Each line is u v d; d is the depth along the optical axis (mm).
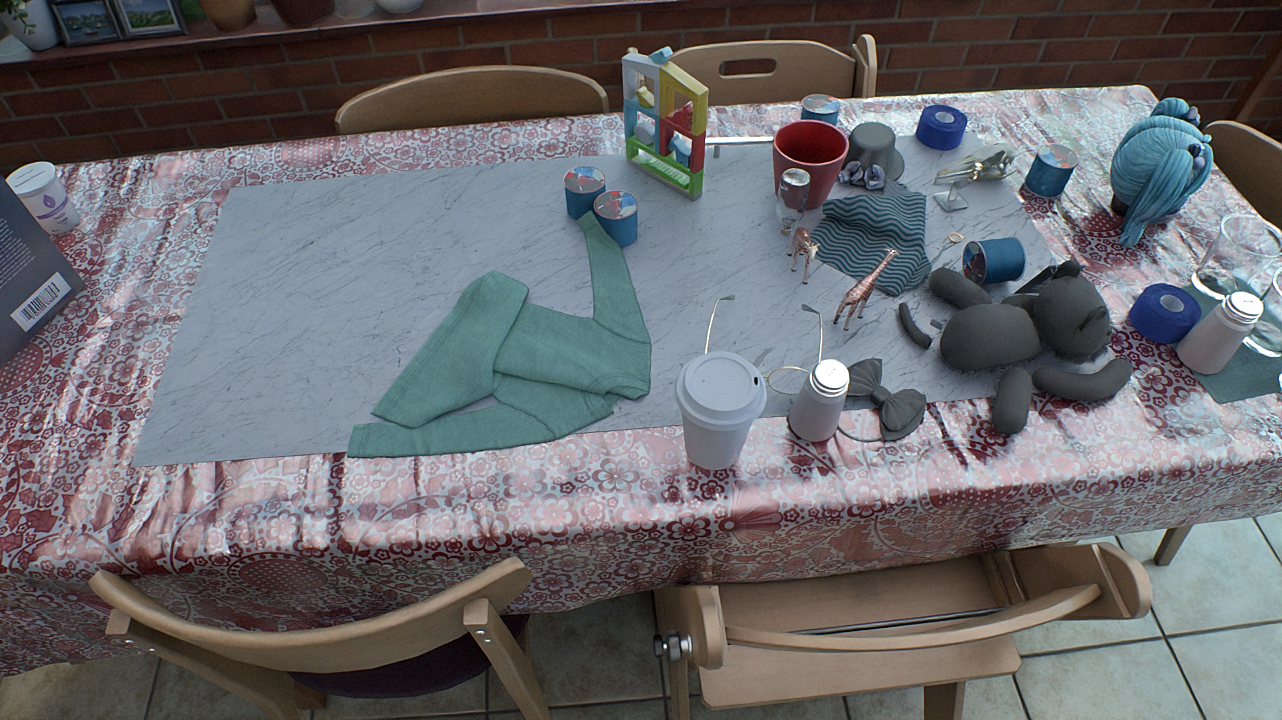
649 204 1136
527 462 868
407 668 1012
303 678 1018
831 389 792
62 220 1133
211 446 892
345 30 1814
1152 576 1507
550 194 1157
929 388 912
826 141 1104
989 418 883
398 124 1344
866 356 945
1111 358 930
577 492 835
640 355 955
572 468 861
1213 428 855
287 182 1201
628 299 1014
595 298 1018
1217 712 1337
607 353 958
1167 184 957
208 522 820
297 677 1022
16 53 1810
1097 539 1564
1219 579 1495
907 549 916
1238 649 1405
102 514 838
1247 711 1334
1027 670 1405
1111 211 1102
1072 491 837
